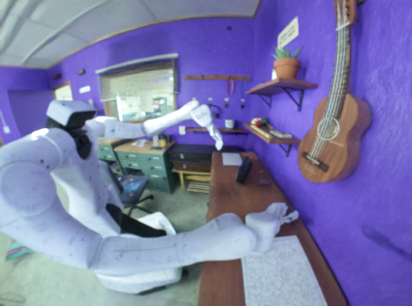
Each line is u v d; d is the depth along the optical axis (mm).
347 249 150
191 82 1262
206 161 1240
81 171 236
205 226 229
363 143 190
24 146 92
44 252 64
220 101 1320
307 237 287
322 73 310
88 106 259
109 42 1080
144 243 186
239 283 187
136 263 144
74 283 296
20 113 917
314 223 309
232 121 1275
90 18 621
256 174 750
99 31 876
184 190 1545
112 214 378
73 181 233
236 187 629
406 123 83
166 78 1236
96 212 271
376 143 154
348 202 207
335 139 224
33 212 67
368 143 176
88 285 326
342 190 238
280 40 531
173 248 175
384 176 126
